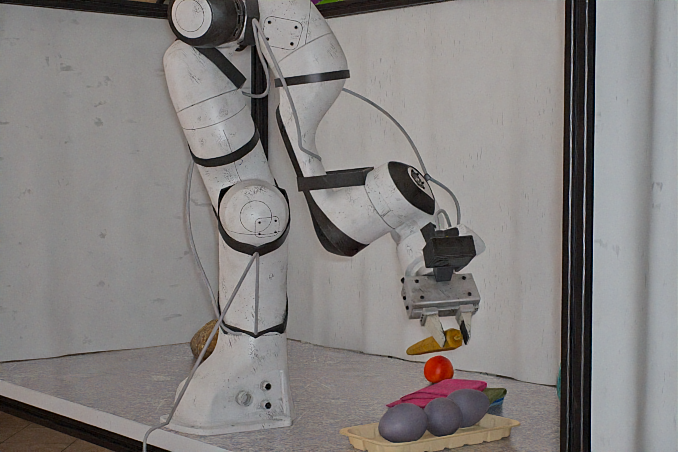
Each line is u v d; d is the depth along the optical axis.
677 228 1.320
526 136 2.293
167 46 2.755
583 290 1.245
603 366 1.248
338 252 1.859
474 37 2.399
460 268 1.860
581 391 1.250
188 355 2.620
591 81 1.239
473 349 2.427
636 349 1.268
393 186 1.807
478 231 2.411
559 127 2.245
